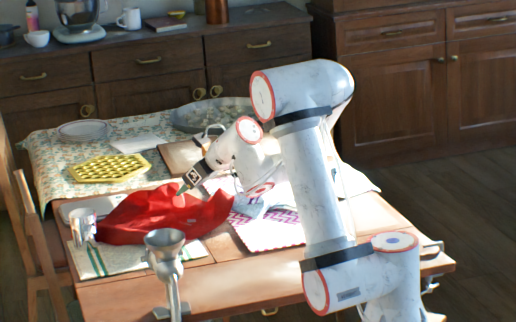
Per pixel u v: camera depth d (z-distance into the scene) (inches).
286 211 116.09
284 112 88.28
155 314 95.03
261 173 102.68
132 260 106.84
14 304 166.49
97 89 189.74
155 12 206.23
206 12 195.09
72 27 188.46
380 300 90.55
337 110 94.29
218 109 154.50
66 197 125.52
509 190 196.23
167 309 95.69
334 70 90.31
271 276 101.39
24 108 187.18
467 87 210.82
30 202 108.06
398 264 88.91
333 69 90.31
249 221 114.20
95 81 189.19
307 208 88.27
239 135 103.21
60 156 140.78
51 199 125.16
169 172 130.75
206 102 157.18
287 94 88.10
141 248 109.55
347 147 207.59
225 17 194.92
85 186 129.09
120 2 203.78
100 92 190.05
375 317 91.23
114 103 191.69
